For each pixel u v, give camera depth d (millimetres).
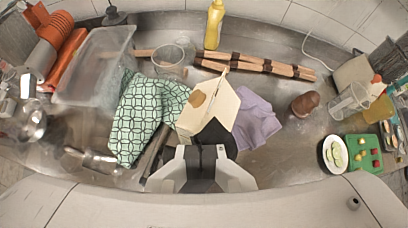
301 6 440
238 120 419
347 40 523
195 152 91
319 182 55
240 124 420
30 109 333
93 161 349
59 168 325
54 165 325
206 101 180
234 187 65
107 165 339
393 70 582
